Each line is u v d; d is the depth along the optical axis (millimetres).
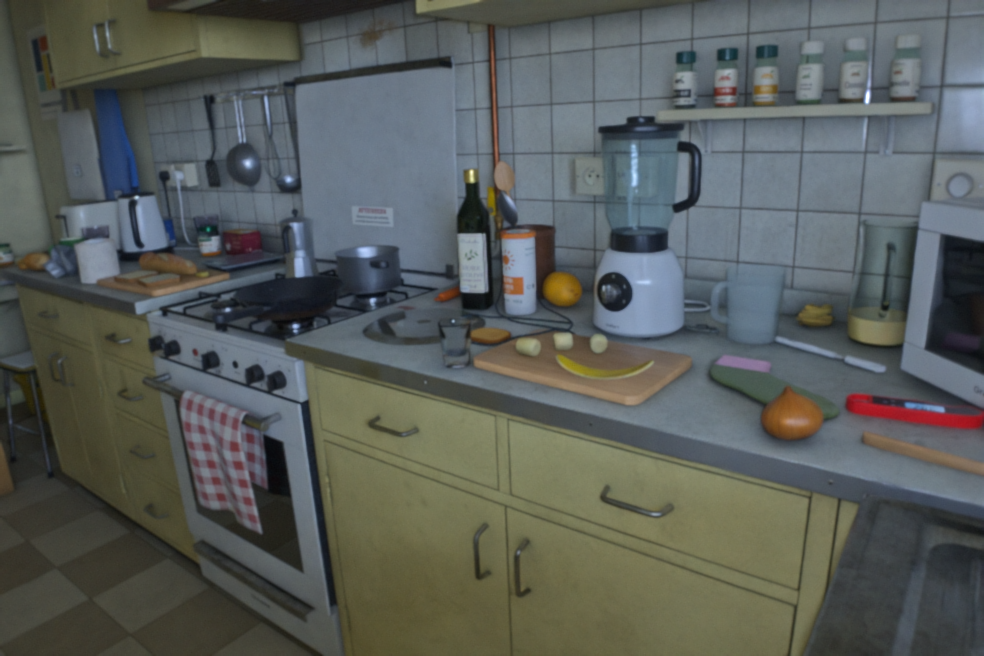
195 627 1772
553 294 1392
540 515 1049
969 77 1033
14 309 3346
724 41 1247
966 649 471
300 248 1776
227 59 1802
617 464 936
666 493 900
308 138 1923
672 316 1182
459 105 1652
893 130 1116
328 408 1314
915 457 735
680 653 953
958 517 621
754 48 1218
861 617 507
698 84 1297
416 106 1658
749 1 1202
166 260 1880
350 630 1486
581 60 1430
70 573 2011
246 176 2254
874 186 1158
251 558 1642
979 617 504
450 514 1177
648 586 957
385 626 1396
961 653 471
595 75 1420
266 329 1491
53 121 3095
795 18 1164
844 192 1190
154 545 2148
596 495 972
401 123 1699
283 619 1647
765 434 813
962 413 799
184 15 1712
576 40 1425
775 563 829
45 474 2642
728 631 895
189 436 1483
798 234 1257
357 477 1315
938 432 791
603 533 982
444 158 1639
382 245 1723
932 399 882
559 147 1517
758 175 1274
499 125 1598
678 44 1299
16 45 3158
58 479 2599
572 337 1172
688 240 1391
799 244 1260
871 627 496
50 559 2083
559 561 1049
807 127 1199
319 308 1426
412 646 1355
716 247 1359
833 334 1165
